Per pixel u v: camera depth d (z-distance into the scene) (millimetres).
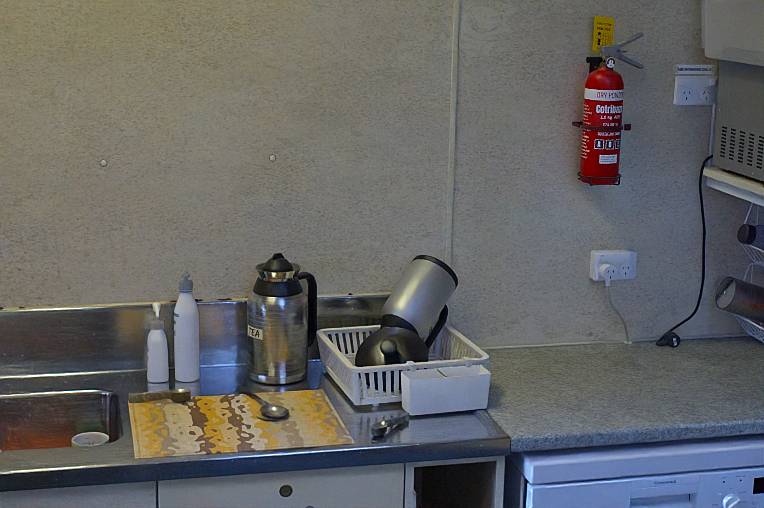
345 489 2555
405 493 2589
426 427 2653
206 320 2990
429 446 2555
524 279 3173
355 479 2555
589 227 3183
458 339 2965
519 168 3102
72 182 2854
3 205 2829
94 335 2934
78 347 2932
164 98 2860
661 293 3274
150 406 2736
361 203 3027
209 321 2992
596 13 3058
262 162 2947
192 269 2966
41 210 2852
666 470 2681
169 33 2830
